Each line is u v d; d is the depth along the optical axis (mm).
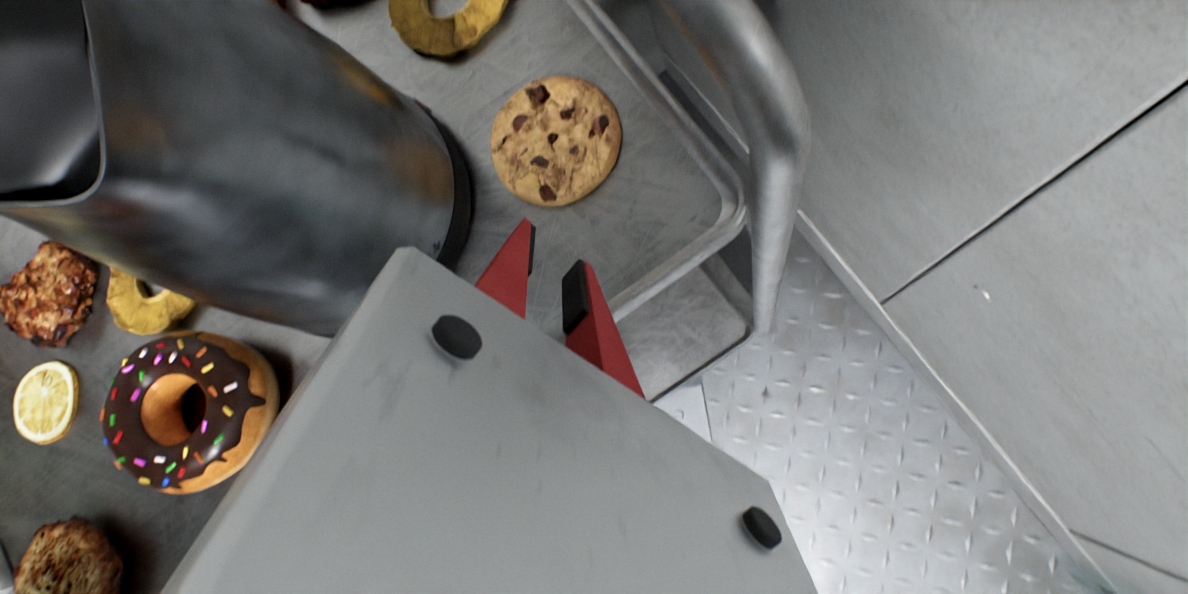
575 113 327
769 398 1086
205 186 211
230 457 339
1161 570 670
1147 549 672
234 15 223
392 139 281
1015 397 724
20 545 410
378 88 288
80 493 402
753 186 290
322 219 255
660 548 67
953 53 415
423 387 61
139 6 188
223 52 213
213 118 207
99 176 166
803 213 1029
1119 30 295
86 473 403
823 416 1057
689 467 88
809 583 85
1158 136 314
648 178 323
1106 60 312
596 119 321
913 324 890
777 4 603
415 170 294
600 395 87
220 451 334
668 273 301
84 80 169
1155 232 359
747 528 85
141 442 347
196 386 387
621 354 136
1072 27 317
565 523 60
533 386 76
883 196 681
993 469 978
